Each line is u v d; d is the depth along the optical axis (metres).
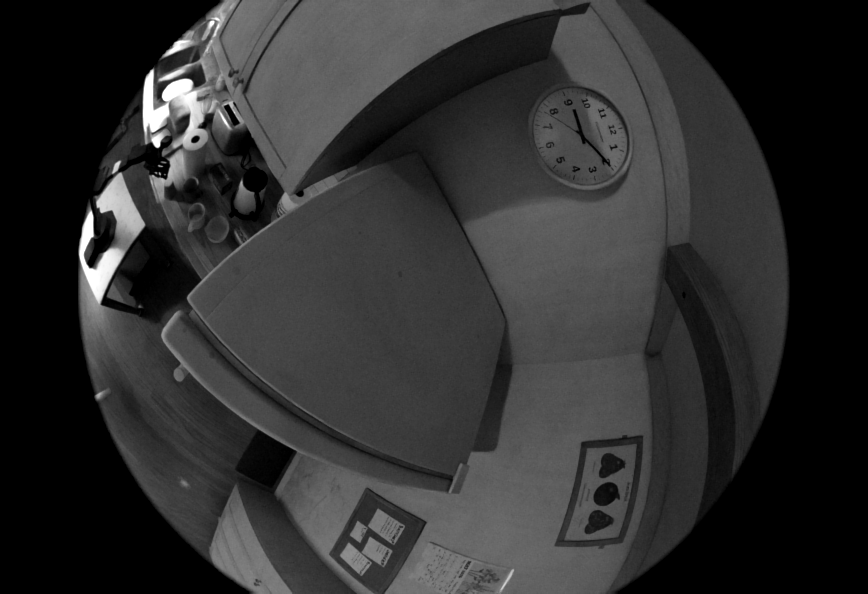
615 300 0.662
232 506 0.471
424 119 0.523
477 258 0.802
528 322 0.921
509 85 0.378
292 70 0.232
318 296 0.290
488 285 0.812
